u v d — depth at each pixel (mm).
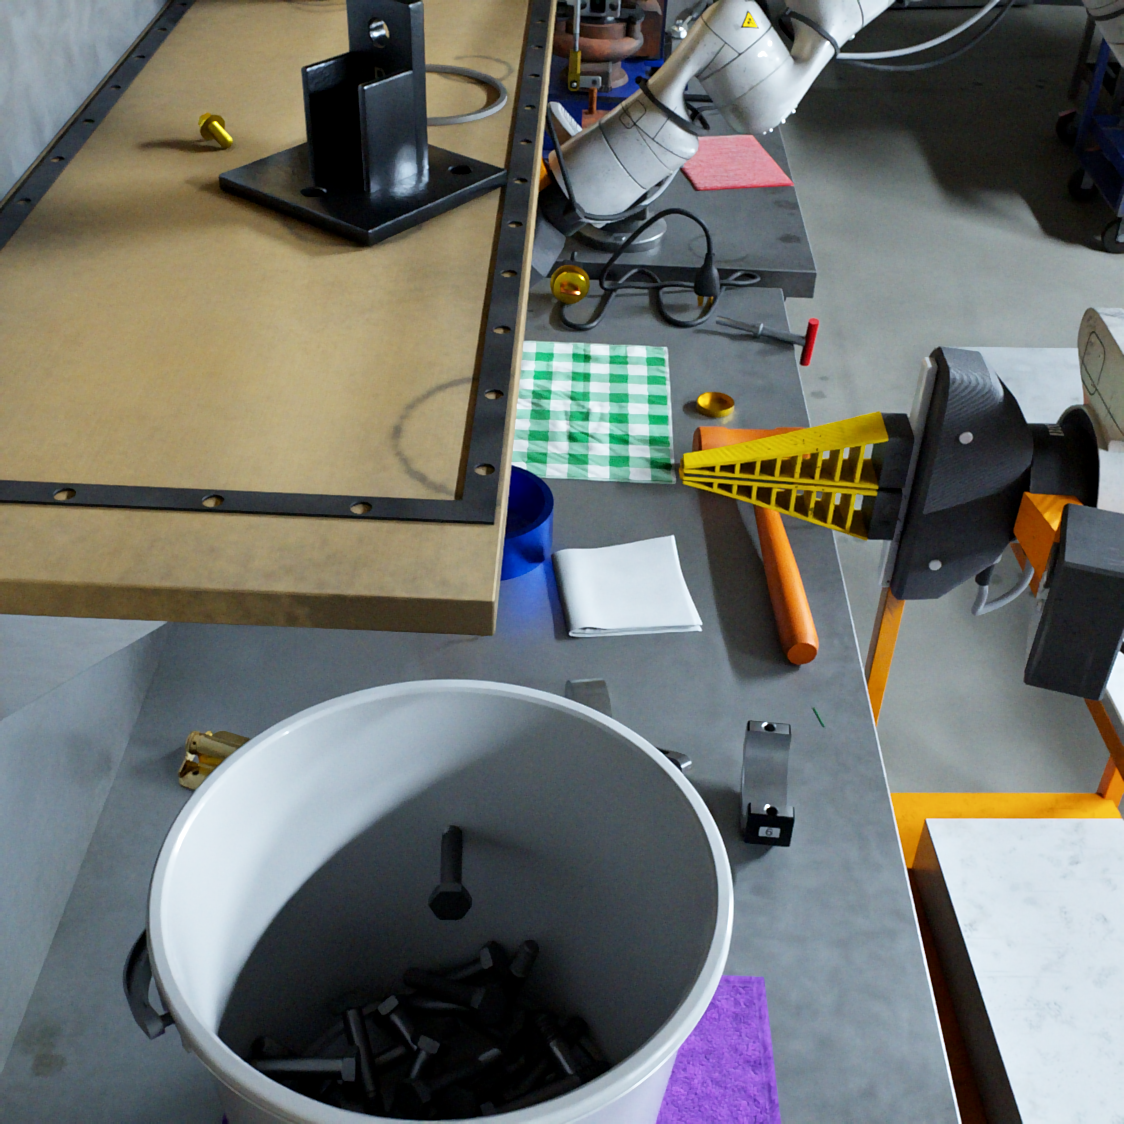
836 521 683
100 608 548
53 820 944
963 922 1815
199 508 579
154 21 1077
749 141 2155
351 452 619
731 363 1614
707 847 714
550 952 884
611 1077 608
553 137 1140
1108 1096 1626
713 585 1288
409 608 544
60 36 895
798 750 1124
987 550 674
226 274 749
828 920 992
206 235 786
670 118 1154
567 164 1186
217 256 766
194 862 721
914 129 4761
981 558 678
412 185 823
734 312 1713
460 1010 870
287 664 1183
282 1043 852
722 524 1364
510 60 1037
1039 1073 1646
